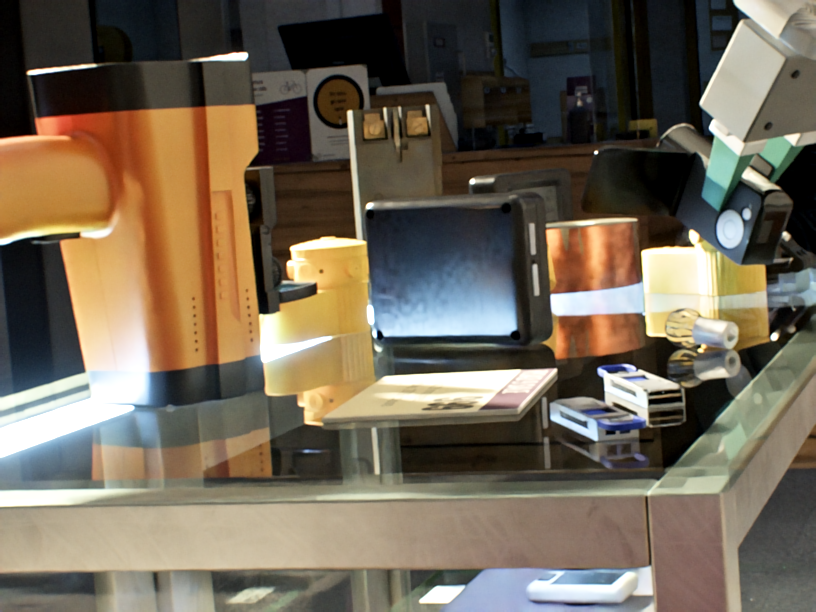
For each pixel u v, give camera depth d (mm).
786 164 1347
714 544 745
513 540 766
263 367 1059
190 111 1009
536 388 970
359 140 1569
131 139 985
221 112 1018
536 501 761
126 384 1022
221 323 1025
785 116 1276
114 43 13013
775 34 1207
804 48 1198
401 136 1586
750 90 1253
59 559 819
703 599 748
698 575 748
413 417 914
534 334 1173
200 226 1017
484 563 770
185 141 1007
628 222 1547
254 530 794
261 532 793
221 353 1025
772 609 4339
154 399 1013
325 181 6282
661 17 13131
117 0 13743
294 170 6287
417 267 1204
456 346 1203
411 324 1212
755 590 4520
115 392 1028
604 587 1515
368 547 782
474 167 6147
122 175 989
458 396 961
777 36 1206
